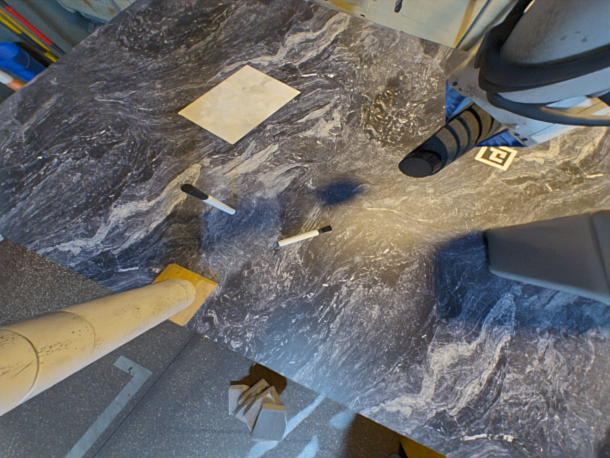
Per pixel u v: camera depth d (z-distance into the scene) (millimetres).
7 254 1066
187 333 984
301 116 360
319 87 374
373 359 273
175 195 325
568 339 279
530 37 57
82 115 358
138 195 324
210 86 374
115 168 335
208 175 333
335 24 410
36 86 372
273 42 398
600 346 278
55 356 115
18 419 902
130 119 357
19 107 361
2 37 1101
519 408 261
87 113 359
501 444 252
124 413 908
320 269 299
